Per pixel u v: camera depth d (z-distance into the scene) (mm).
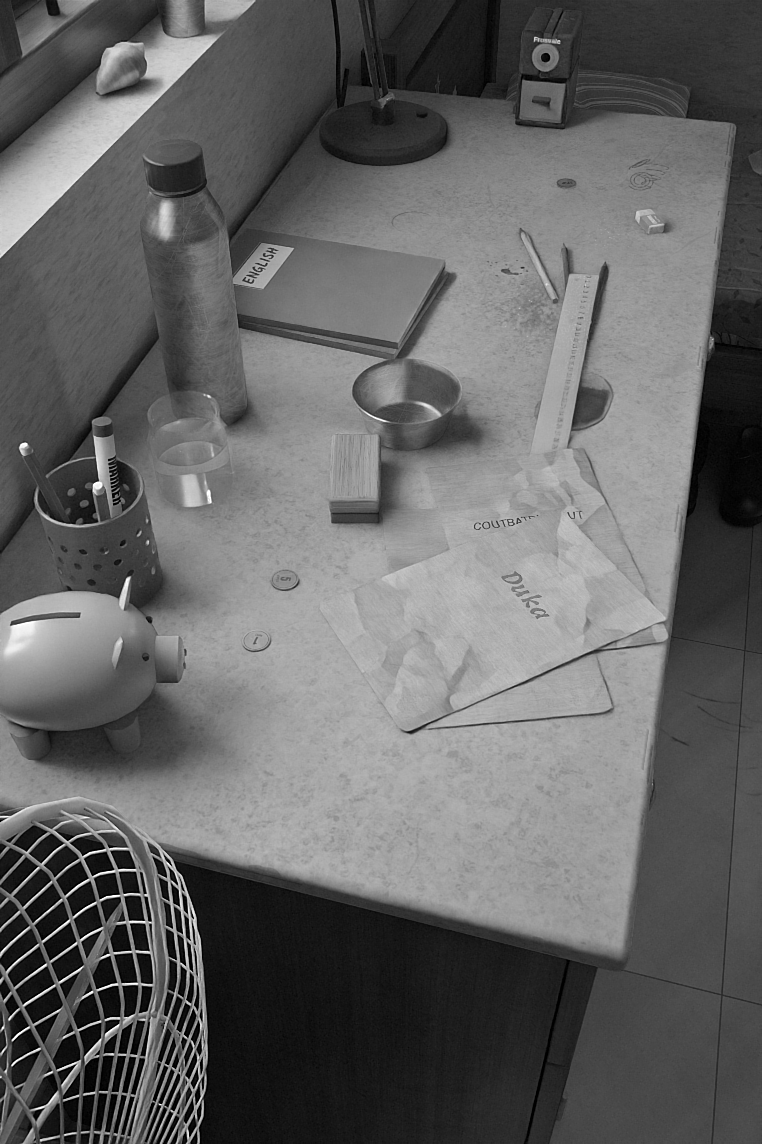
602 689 834
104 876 844
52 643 737
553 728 812
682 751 1704
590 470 1008
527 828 754
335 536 956
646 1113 1339
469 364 1130
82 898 883
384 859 739
